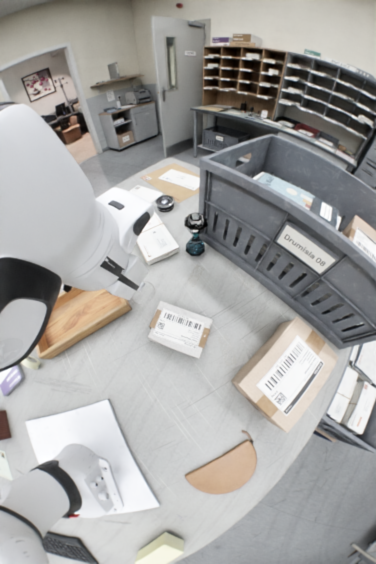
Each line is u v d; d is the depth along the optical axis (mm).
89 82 1551
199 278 515
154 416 348
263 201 319
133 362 408
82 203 90
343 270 274
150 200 688
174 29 806
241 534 467
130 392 374
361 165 1111
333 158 1183
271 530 452
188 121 2110
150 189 727
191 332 390
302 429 313
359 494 437
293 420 263
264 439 312
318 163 416
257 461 286
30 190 54
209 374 395
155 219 594
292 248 334
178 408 358
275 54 891
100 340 433
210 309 471
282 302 476
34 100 2312
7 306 64
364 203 379
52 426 305
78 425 316
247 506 223
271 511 554
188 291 497
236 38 818
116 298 478
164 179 761
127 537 163
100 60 1335
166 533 177
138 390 377
